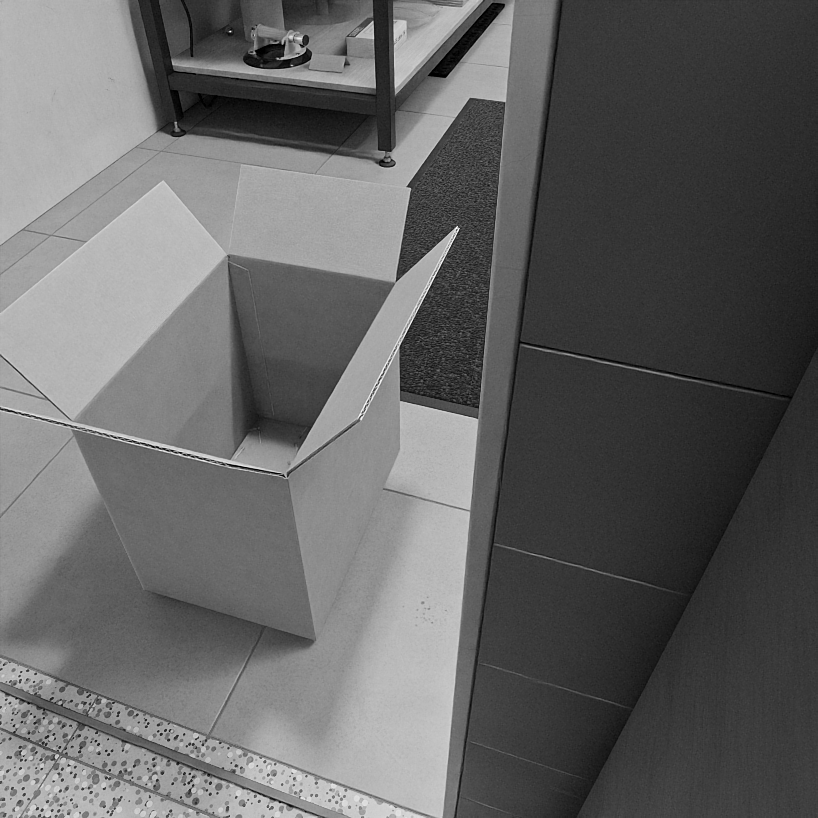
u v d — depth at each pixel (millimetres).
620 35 175
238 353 1163
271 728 900
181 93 2266
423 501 1160
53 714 911
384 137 1947
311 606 918
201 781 854
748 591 199
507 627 378
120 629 998
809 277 200
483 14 2996
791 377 223
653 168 194
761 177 186
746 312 213
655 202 200
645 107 184
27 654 970
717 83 175
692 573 301
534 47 182
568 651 375
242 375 1193
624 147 193
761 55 168
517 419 274
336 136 2155
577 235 215
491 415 276
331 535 941
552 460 283
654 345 232
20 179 1740
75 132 1877
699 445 254
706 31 168
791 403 200
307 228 1030
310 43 2172
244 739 890
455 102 2340
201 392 1072
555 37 180
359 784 852
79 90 1856
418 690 935
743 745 172
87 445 818
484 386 267
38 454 1235
